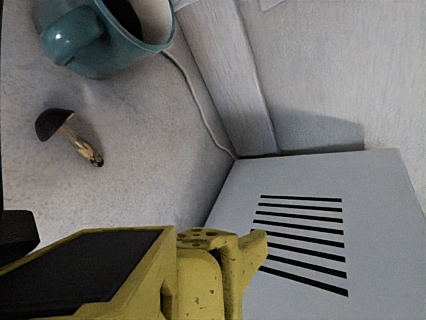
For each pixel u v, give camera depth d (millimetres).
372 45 262
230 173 403
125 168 230
